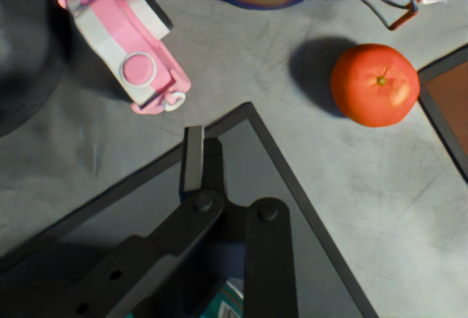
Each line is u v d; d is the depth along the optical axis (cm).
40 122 29.9
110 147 29.2
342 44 30.2
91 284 9.8
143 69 24.7
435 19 30.3
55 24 28.8
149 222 27.6
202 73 30.2
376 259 26.6
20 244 27.9
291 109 29.2
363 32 30.3
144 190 28.1
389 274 26.3
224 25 31.0
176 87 25.0
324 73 29.7
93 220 27.8
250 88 29.7
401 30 30.2
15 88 26.4
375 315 25.5
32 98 27.8
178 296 10.9
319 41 30.3
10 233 28.1
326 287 26.1
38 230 28.0
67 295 9.6
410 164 27.9
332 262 26.4
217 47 30.6
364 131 28.6
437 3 30.6
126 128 29.4
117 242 27.4
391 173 27.8
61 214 28.2
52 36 28.2
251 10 31.2
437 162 27.8
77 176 28.8
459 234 26.7
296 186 27.6
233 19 31.1
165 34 28.2
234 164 28.2
